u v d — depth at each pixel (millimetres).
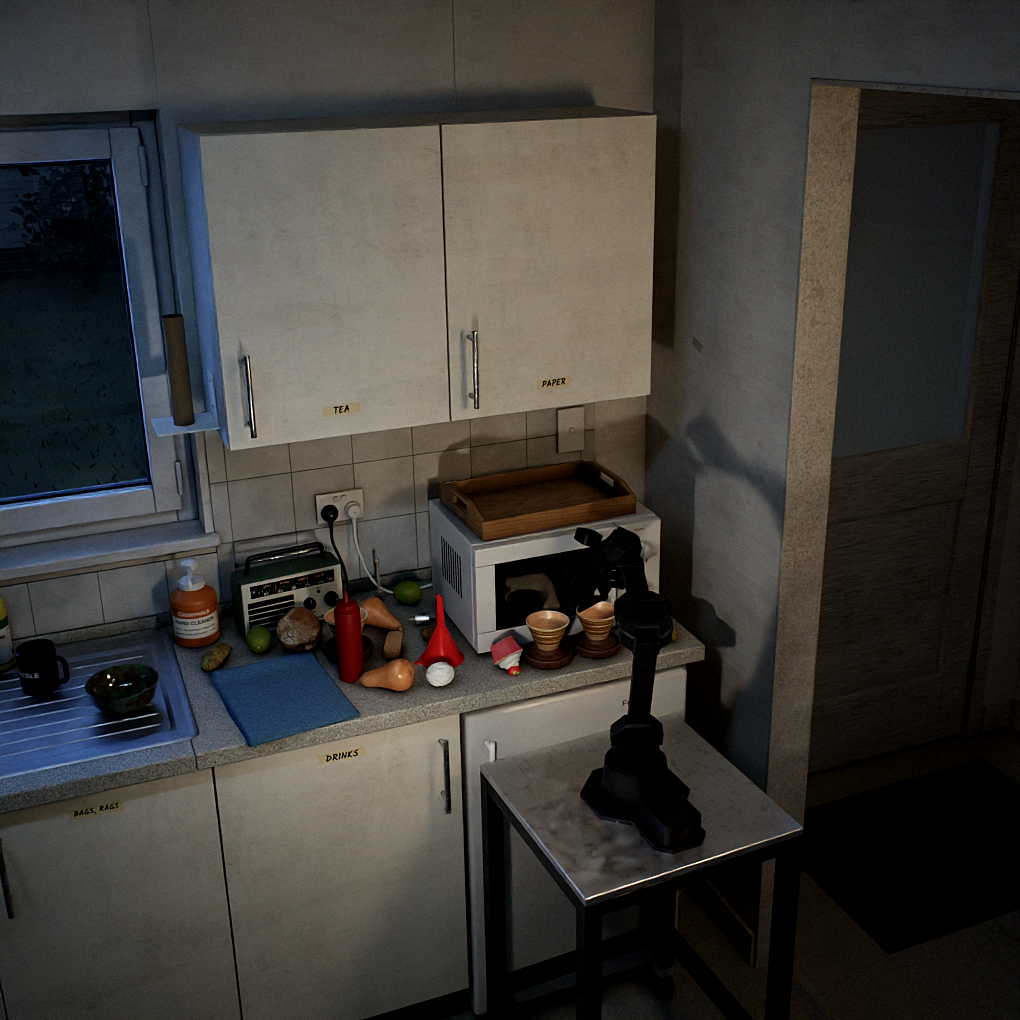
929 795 3800
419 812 2697
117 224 2735
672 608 3284
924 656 3944
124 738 2494
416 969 2832
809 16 2379
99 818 2419
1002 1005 3005
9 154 2579
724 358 2853
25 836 2374
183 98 2602
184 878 2532
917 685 3968
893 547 3748
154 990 2590
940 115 3315
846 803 3768
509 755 2733
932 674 3991
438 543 2931
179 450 2933
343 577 3084
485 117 2646
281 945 2673
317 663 2751
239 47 2611
